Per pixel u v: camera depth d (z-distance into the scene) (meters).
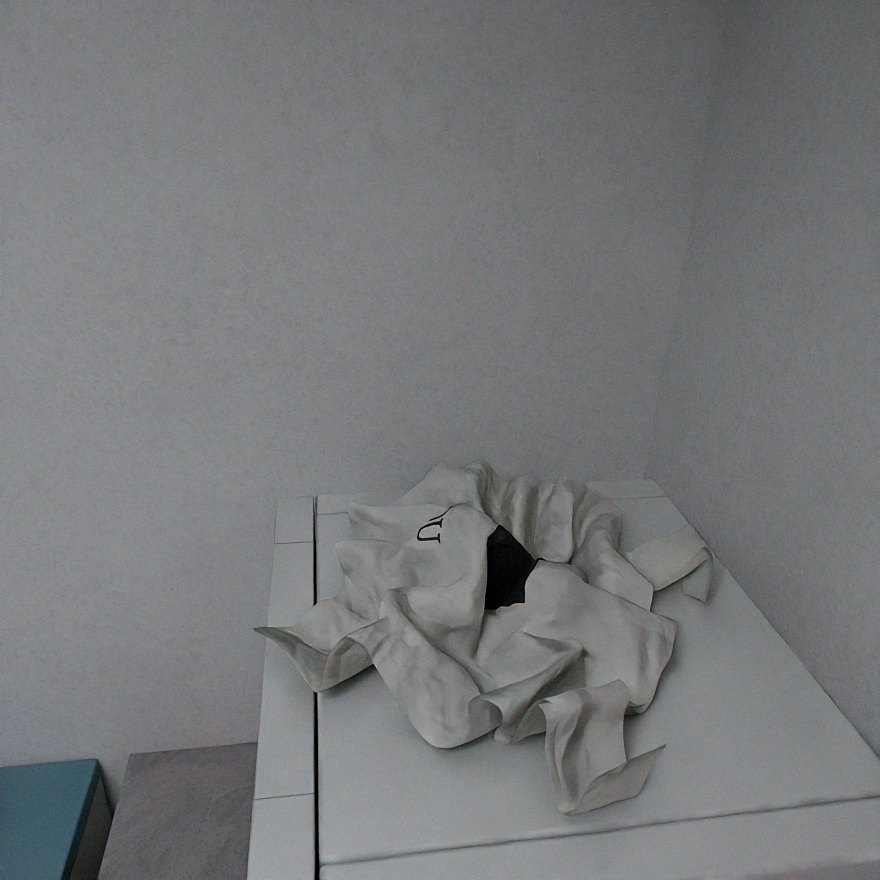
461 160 0.698
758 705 0.483
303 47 0.636
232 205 0.685
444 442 0.833
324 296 0.737
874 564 0.518
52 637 0.873
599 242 0.754
